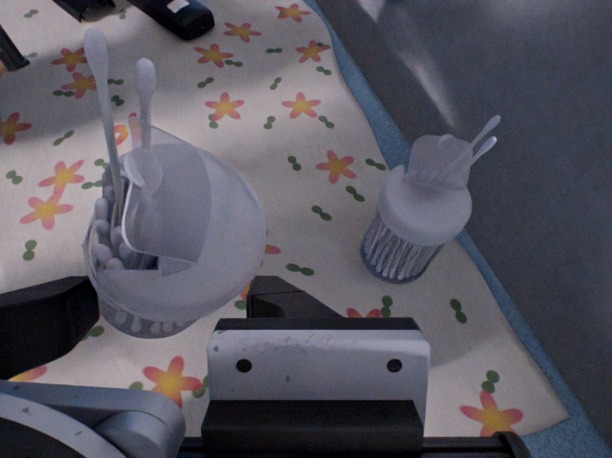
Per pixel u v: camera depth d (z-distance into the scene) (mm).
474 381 294
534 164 378
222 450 78
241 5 494
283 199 362
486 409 285
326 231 348
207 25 453
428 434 275
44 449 53
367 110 422
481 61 402
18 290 140
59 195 350
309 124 407
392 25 522
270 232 345
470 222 490
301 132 401
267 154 385
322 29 480
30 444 53
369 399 84
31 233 331
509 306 326
